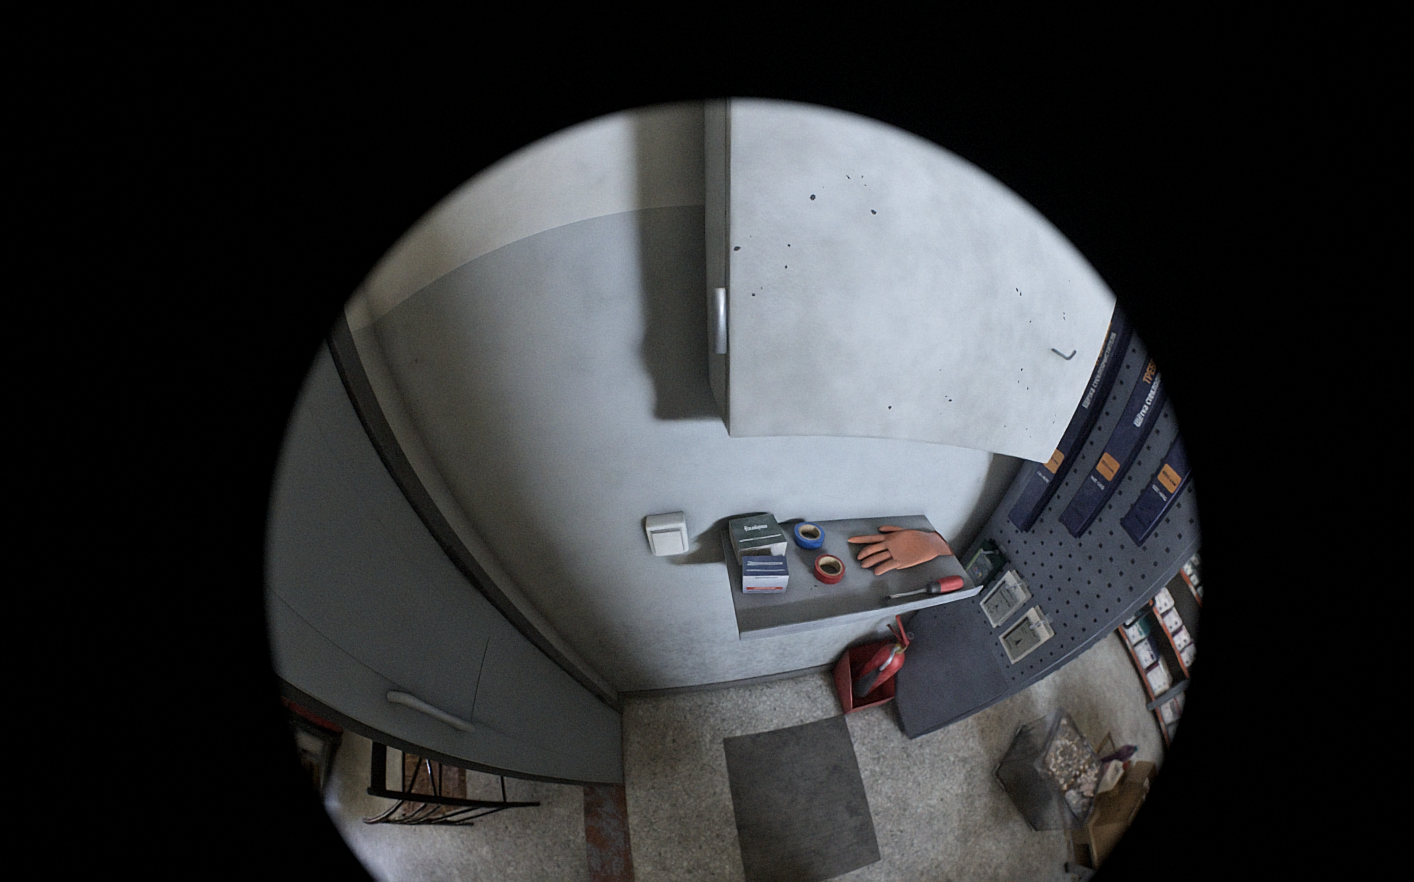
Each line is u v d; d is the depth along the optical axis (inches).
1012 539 22.61
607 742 39.01
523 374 11.44
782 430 9.53
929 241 4.28
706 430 16.47
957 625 32.60
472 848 27.47
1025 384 7.82
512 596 22.81
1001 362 7.23
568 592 25.74
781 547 20.21
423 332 7.27
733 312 6.35
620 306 10.24
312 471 4.28
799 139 2.27
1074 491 14.54
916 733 40.90
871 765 42.54
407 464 10.67
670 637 34.98
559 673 29.88
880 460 19.61
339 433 5.48
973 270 4.68
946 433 10.00
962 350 7.11
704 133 3.77
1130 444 7.52
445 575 14.74
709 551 24.58
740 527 20.69
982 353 7.08
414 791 21.20
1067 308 4.42
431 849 23.94
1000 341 6.55
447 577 14.93
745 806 39.18
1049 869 19.44
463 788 23.94
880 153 2.25
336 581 6.14
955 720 32.05
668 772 42.69
